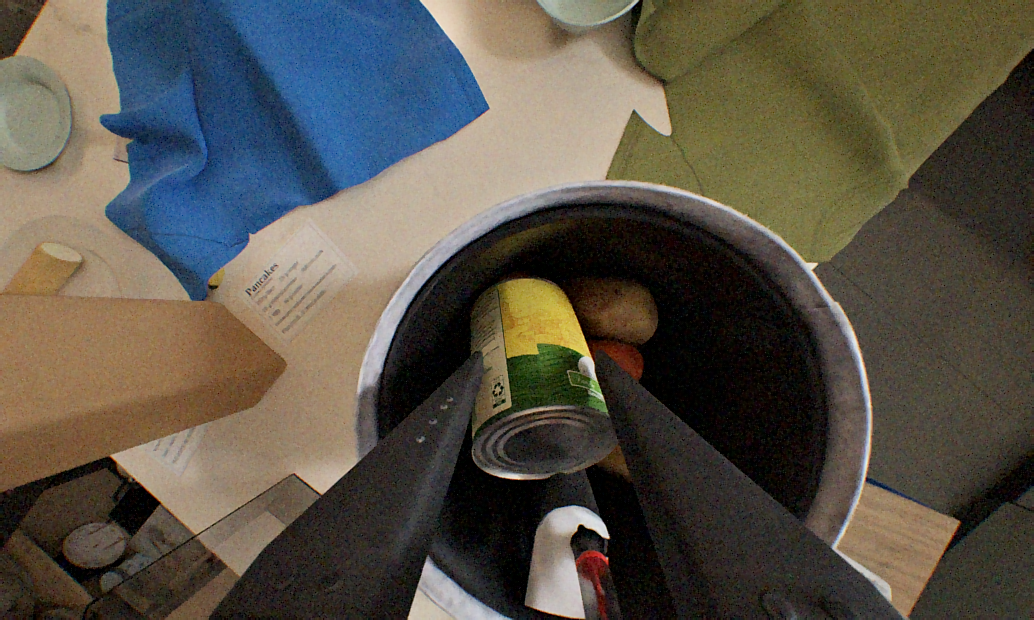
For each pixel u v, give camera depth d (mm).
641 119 389
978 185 1171
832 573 57
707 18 362
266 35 335
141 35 431
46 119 447
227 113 399
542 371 155
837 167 374
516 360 163
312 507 76
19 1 1433
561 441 168
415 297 163
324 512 74
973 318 1199
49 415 226
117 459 478
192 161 419
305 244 433
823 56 352
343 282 432
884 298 1219
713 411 224
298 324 441
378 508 75
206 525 473
